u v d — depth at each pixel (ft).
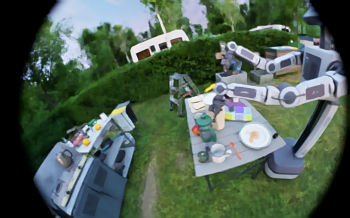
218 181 3.225
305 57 1.117
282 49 5.989
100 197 2.189
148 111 9.023
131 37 73.819
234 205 2.336
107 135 7.788
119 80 9.167
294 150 2.168
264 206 1.934
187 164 4.160
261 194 2.251
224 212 2.283
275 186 2.250
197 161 1.898
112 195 2.684
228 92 1.445
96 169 2.571
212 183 3.219
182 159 4.452
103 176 2.720
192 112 3.183
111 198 2.561
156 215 2.633
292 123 3.754
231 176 3.211
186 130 5.909
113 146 4.336
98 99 9.911
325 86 0.594
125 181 3.658
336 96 0.493
